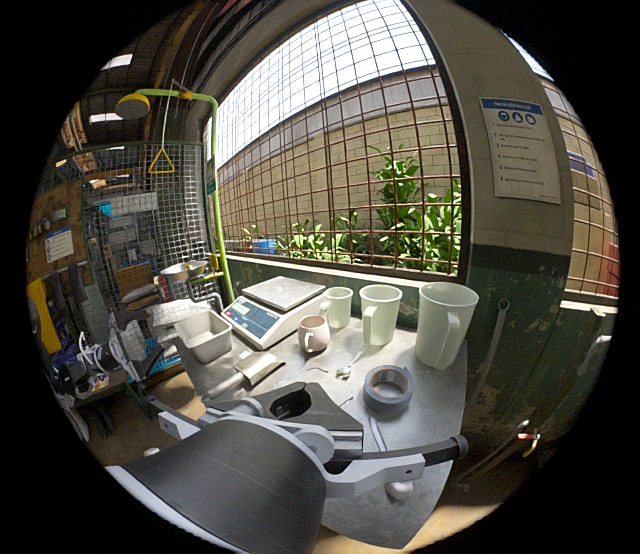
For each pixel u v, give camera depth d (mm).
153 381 1061
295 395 118
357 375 410
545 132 168
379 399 291
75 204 471
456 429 212
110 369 170
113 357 177
